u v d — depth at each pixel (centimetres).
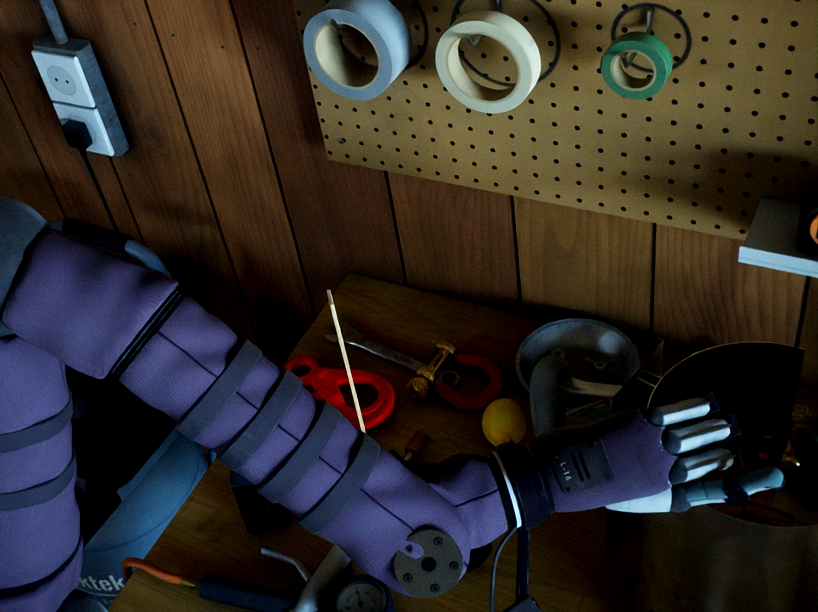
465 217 136.5
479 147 123.5
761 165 106.3
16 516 76.8
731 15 97.3
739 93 102.2
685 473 75.7
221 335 70.7
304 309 168.8
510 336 140.8
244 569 122.3
